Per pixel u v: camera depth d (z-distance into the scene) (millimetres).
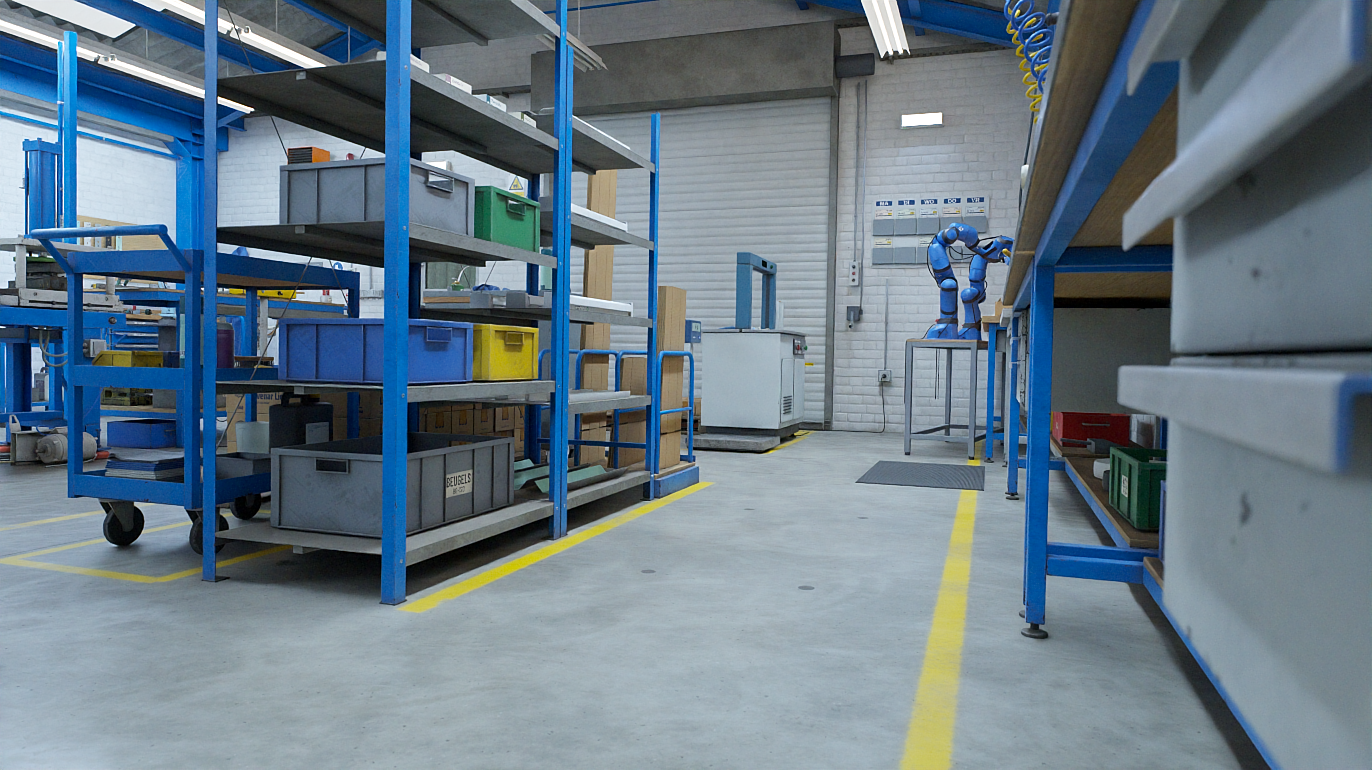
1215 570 459
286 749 1337
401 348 2101
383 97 2392
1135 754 1371
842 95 7387
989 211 7027
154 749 1329
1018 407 3869
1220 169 334
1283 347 366
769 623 2013
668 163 7868
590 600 2175
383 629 1920
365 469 2284
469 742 1372
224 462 2720
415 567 2476
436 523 2435
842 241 7412
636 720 1466
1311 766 320
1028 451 2082
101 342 4732
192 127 9075
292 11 7960
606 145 3187
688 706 1528
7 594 2138
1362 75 283
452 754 1330
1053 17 2224
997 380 7033
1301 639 333
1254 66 413
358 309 3056
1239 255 430
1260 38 405
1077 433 4255
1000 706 1553
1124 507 2331
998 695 1604
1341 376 216
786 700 1563
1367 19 238
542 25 2812
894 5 5753
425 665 1705
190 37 7693
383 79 2233
